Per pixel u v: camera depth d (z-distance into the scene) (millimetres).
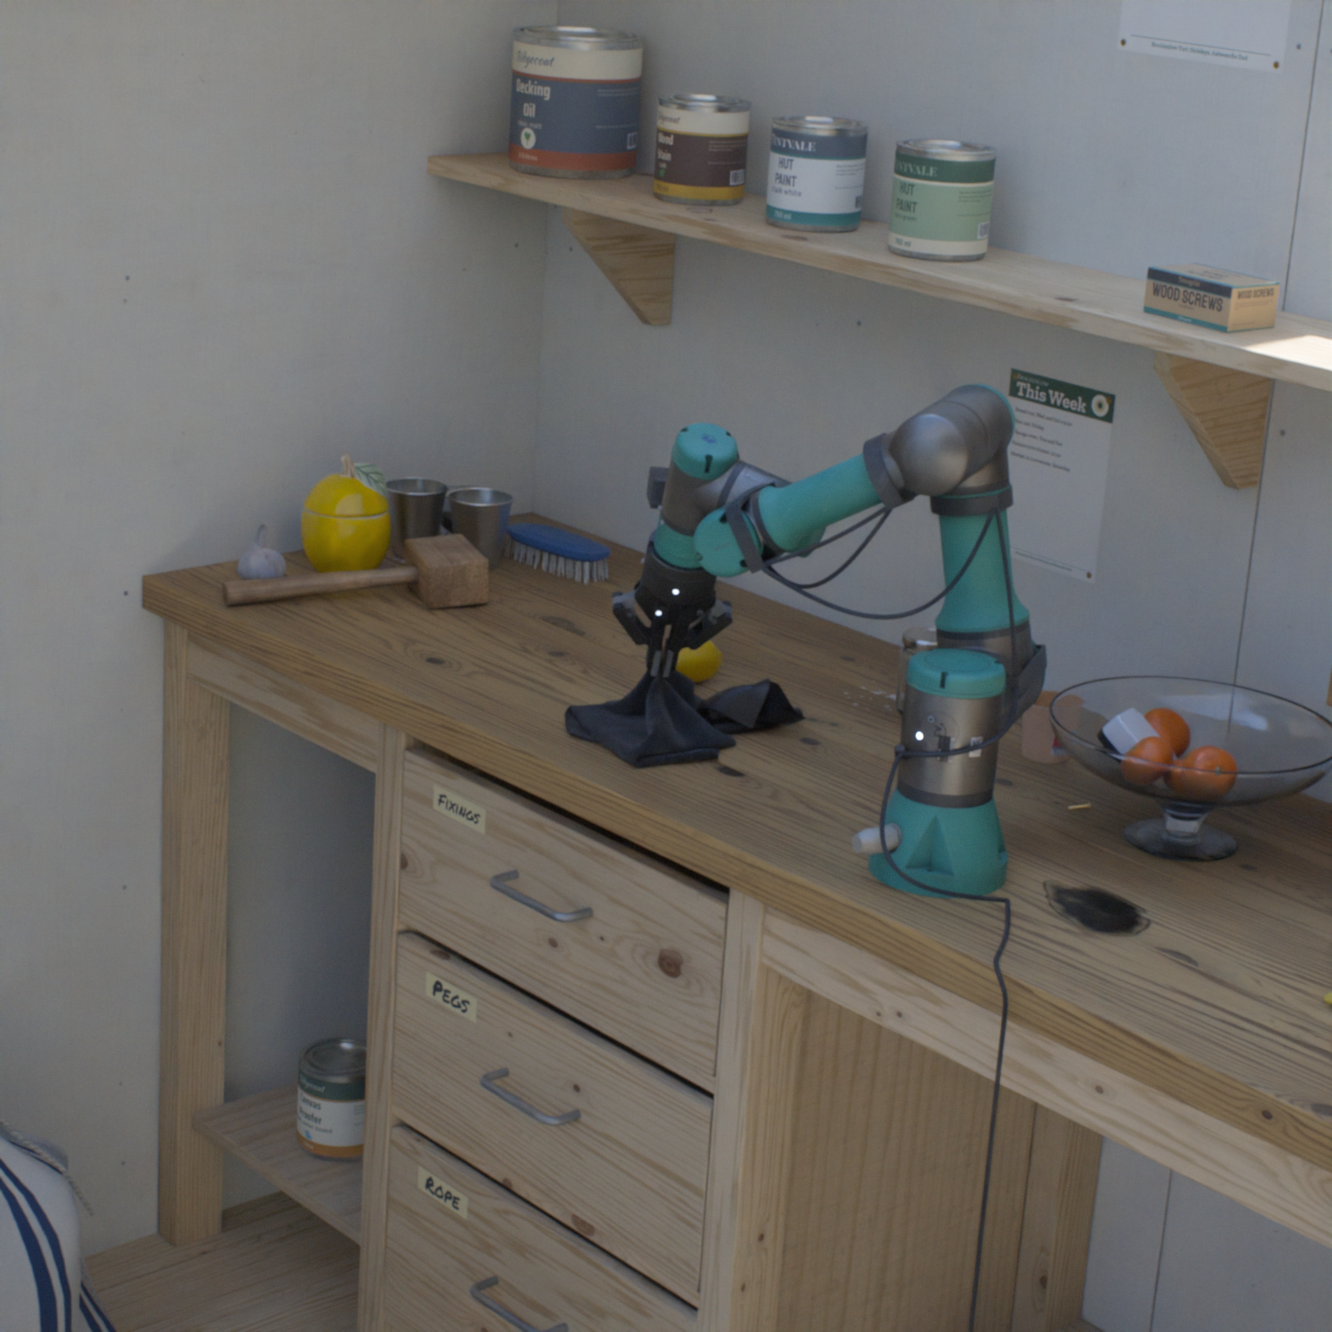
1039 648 2728
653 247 3469
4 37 3088
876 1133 2986
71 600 3339
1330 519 2835
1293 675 2899
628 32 3465
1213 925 2556
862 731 3008
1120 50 2938
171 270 3310
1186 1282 3138
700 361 3495
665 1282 2905
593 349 3644
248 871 3628
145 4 3194
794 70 3295
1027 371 3102
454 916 3075
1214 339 2667
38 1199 3097
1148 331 2715
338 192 3440
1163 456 2980
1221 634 2960
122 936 3521
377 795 3147
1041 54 3017
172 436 3373
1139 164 2943
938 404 2573
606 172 3404
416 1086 3182
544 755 2876
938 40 3123
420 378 3601
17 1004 3442
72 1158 3561
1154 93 2914
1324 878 2683
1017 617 2653
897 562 3296
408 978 3160
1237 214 2861
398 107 3466
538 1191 3040
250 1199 3780
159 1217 3672
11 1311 3069
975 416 2572
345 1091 3478
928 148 2973
